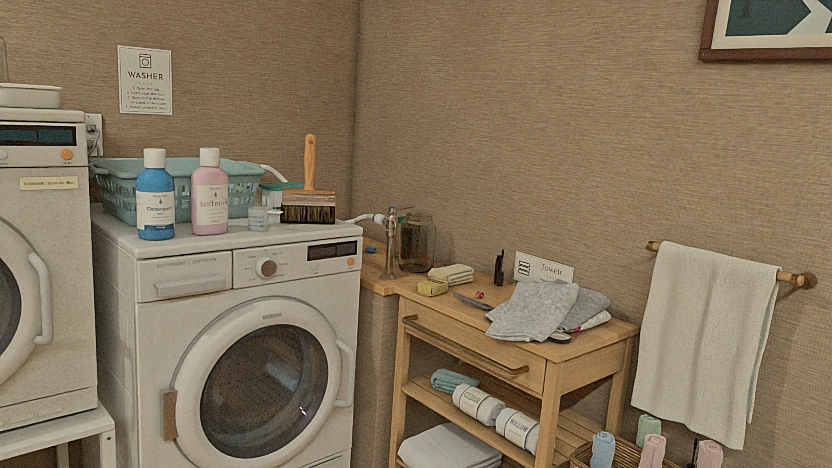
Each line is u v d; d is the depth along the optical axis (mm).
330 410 1713
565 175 1653
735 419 1278
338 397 1781
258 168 1720
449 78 1951
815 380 1246
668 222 1448
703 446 1311
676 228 1435
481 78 1850
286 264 1569
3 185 1245
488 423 1543
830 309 1215
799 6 1199
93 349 1422
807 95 1213
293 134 2197
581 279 1644
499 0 1772
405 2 2077
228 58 1990
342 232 1666
